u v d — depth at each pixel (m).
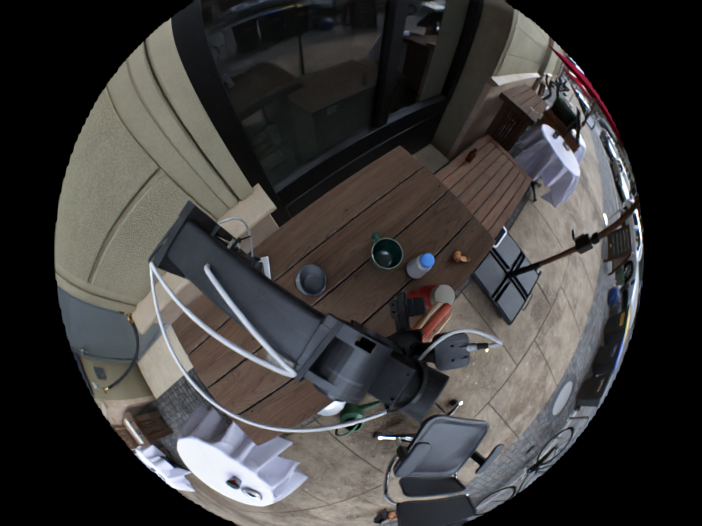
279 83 1.848
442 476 0.733
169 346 0.162
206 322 0.595
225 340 0.158
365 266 0.658
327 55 1.845
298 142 1.615
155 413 1.032
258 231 0.735
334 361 0.170
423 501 0.459
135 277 0.421
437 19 0.917
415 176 0.753
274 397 0.539
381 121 1.129
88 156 0.097
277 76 1.748
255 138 1.637
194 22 0.136
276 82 1.812
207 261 0.191
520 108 0.982
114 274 0.335
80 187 0.110
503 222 1.112
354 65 2.025
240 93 1.641
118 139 0.166
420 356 0.246
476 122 1.467
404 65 1.687
